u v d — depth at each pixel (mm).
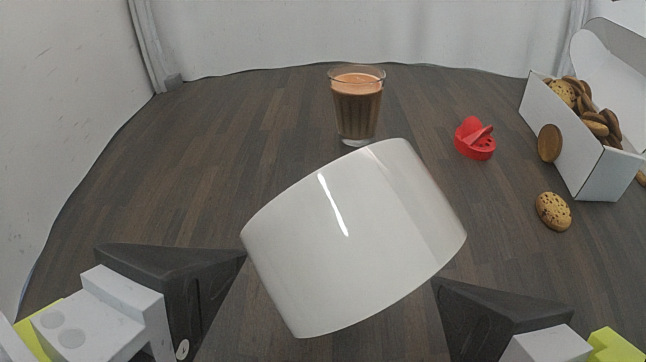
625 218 201
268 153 362
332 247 77
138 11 432
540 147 318
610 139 217
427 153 340
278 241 84
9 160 183
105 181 352
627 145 198
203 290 65
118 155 406
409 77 530
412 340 177
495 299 58
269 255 88
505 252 220
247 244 98
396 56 594
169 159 375
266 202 297
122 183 343
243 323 197
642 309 100
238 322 198
